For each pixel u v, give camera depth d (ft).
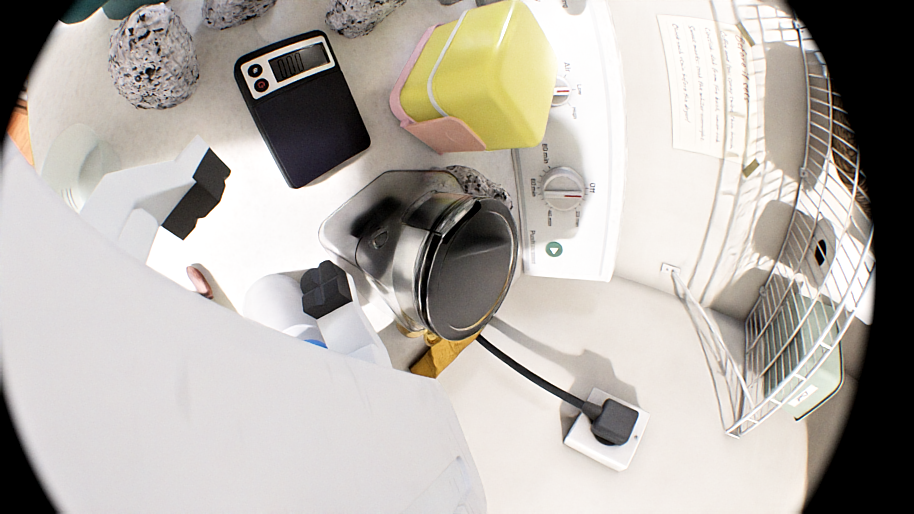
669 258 1.418
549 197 1.204
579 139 1.033
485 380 1.568
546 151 1.153
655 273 1.574
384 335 1.006
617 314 1.603
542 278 2.143
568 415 1.206
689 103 0.773
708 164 0.873
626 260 1.746
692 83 0.680
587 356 1.453
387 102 0.727
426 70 0.622
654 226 1.415
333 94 0.555
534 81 0.568
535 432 1.199
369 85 0.665
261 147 0.528
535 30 0.518
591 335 1.561
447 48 0.559
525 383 1.465
